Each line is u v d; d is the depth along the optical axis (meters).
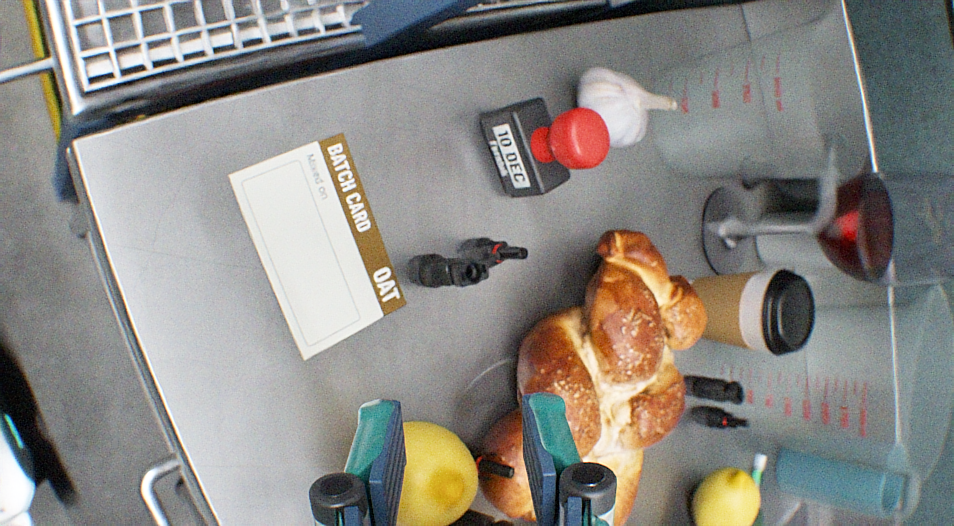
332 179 0.353
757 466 0.618
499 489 0.388
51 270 0.968
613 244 0.434
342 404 0.358
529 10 0.629
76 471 0.979
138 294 0.292
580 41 0.473
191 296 0.308
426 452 0.317
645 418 0.408
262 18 0.470
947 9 0.474
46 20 0.381
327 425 0.352
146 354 0.294
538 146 0.387
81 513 0.979
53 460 0.956
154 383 0.296
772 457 0.652
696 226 0.558
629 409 0.413
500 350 0.426
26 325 0.940
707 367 0.570
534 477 0.179
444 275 0.344
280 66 0.493
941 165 0.526
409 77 0.385
